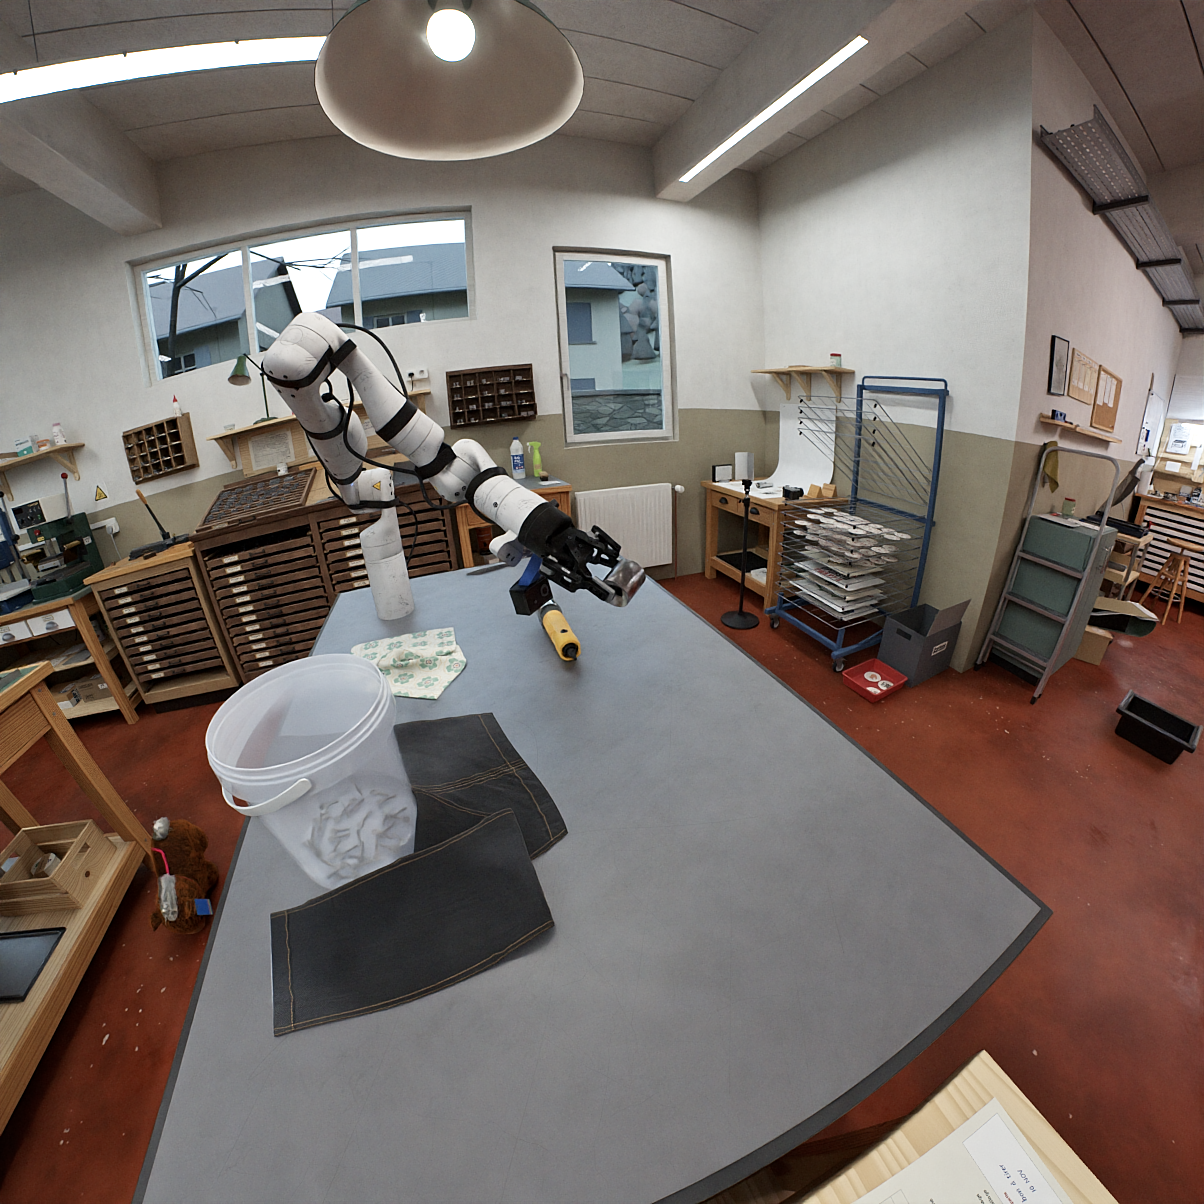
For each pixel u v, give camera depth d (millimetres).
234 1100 176
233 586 2064
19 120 581
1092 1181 114
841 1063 212
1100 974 660
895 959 276
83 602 1648
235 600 2000
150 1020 674
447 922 340
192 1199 119
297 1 776
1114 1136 379
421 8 282
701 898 369
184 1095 169
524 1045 249
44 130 673
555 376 2705
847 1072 206
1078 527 1618
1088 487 2116
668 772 529
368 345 2231
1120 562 2223
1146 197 983
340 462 682
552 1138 187
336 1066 216
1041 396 1526
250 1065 201
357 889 352
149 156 1214
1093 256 1330
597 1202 152
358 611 1021
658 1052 242
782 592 2614
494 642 850
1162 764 1192
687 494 3355
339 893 350
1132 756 1283
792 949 307
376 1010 262
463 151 481
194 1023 217
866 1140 259
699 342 2904
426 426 620
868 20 765
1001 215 1200
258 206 1616
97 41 620
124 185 1108
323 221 1828
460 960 310
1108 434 1862
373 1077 213
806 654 2434
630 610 947
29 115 606
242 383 1825
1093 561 1562
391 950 312
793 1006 261
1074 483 1986
